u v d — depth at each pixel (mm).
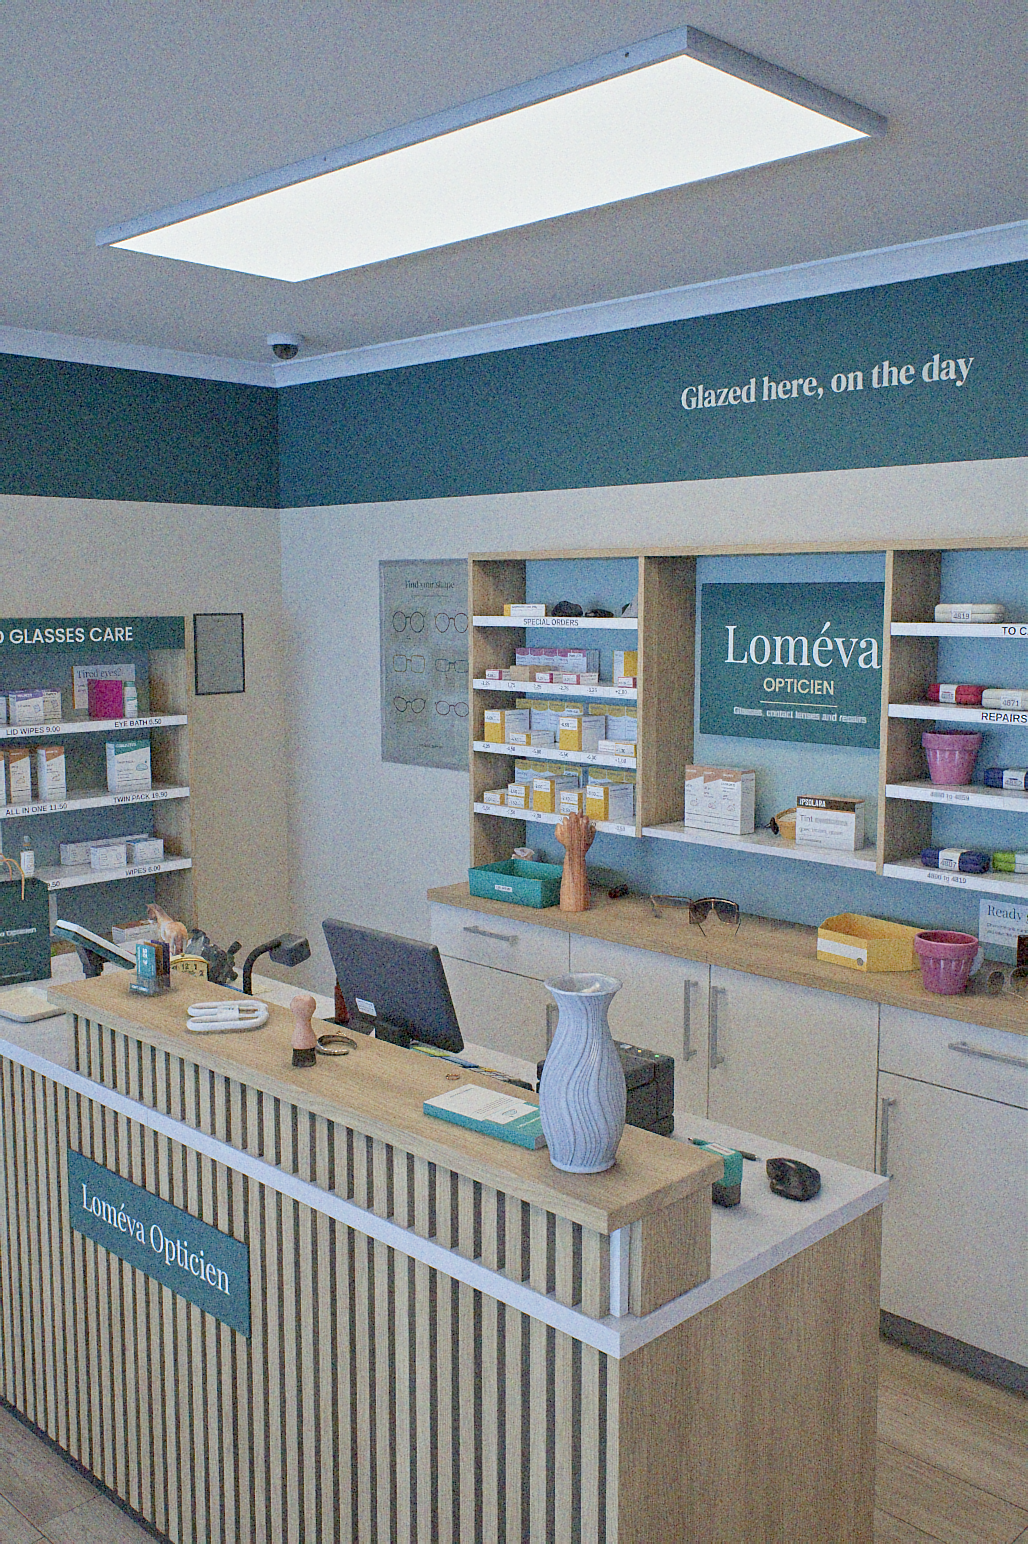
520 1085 2542
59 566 4922
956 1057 3237
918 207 3213
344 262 3600
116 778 4913
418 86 2442
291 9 2123
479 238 3346
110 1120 2630
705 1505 1930
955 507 3584
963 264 3499
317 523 5405
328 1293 2191
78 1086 2692
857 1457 2226
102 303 4274
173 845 5168
